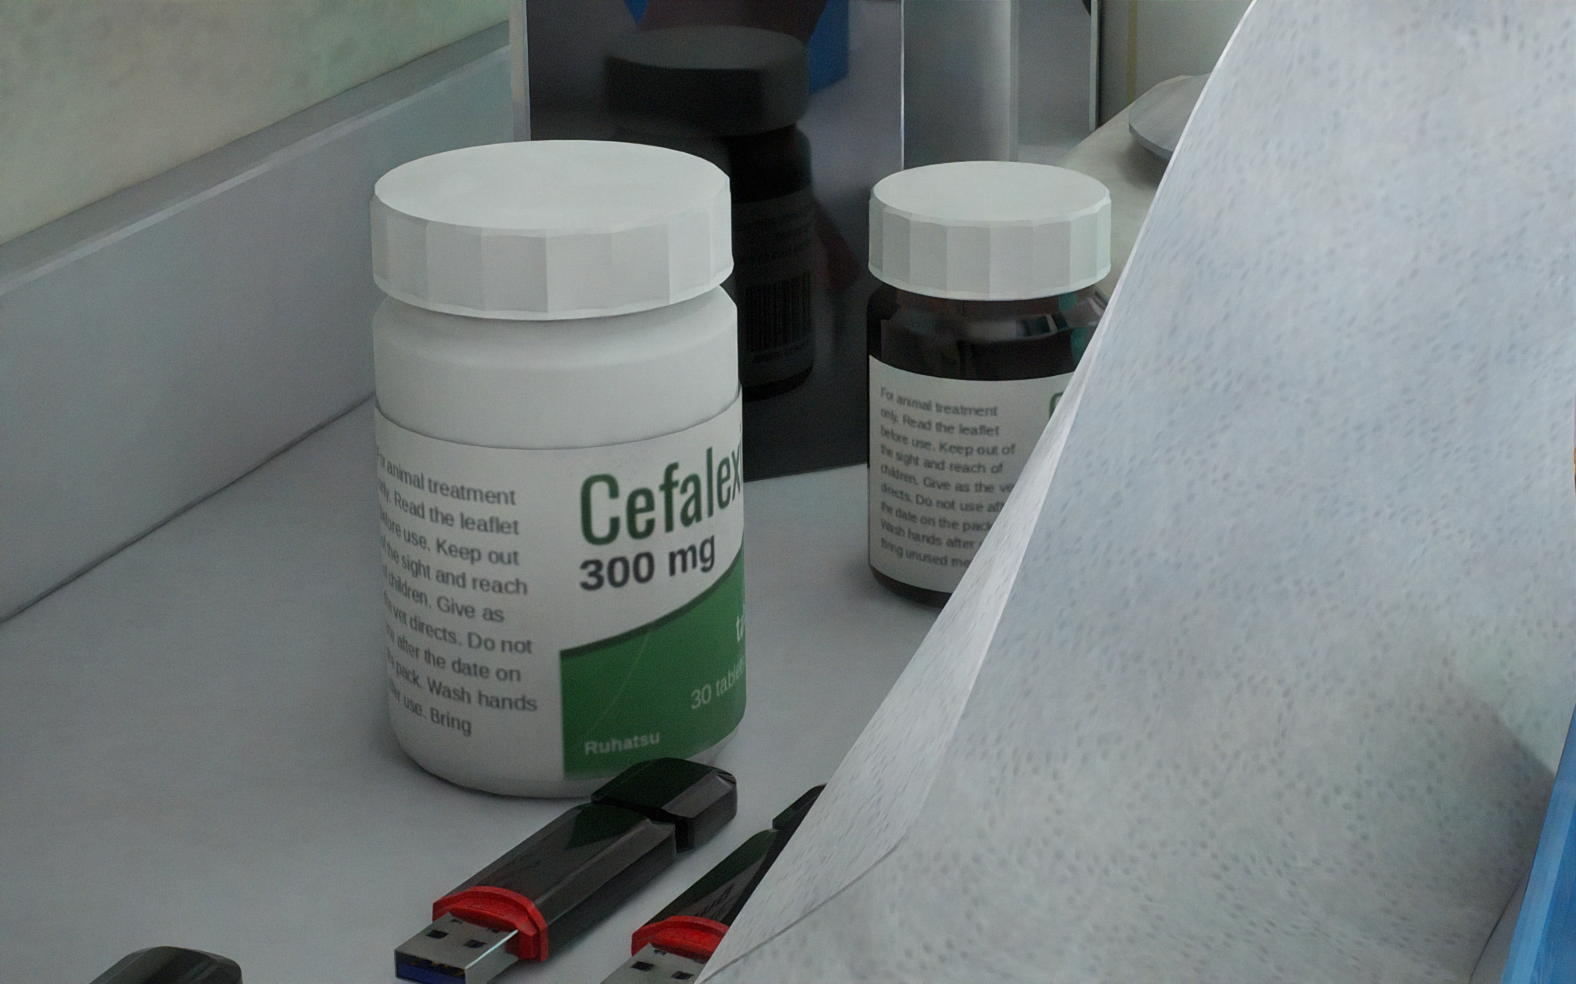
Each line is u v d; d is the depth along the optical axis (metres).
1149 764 0.473
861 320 0.670
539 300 0.506
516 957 0.478
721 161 0.648
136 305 0.631
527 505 0.515
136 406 0.635
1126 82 0.917
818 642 0.594
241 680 0.579
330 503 0.661
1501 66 0.439
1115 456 0.436
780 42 0.646
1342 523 0.479
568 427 0.512
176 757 0.550
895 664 0.584
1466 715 0.509
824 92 0.653
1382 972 0.471
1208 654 0.475
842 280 0.666
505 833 0.523
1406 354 0.463
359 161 0.704
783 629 0.599
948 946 0.446
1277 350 0.447
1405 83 0.430
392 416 0.525
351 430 0.702
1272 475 0.462
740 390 0.538
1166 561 0.459
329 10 0.720
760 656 0.588
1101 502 0.440
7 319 0.594
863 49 0.654
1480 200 0.450
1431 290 0.457
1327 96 0.423
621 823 0.505
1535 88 0.444
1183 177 0.408
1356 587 0.489
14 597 0.605
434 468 0.519
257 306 0.672
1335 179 0.433
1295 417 0.458
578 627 0.521
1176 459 0.447
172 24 0.664
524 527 0.516
